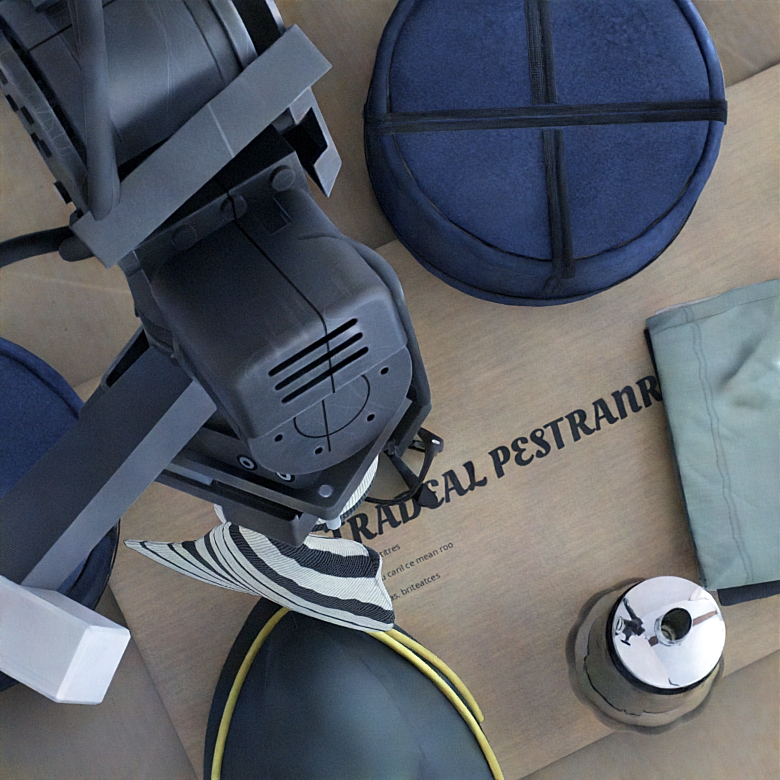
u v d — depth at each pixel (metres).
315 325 0.551
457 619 1.023
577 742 1.006
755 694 1.016
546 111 0.984
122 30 0.540
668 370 1.046
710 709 1.014
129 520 1.037
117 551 1.032
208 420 0.668
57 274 1.078
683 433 1.037
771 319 1.054
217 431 0.664
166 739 1.010
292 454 0.596
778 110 1.100
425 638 1.020
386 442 0.701
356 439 0.608
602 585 1.028
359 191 1.091
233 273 0.567
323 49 1.114
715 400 1.042
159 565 1.030
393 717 0.882
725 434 1.037
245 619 1.023
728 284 1.073
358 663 0.895
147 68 0.543
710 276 1.074
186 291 0.568
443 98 0.984
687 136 0.984
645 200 0.975
